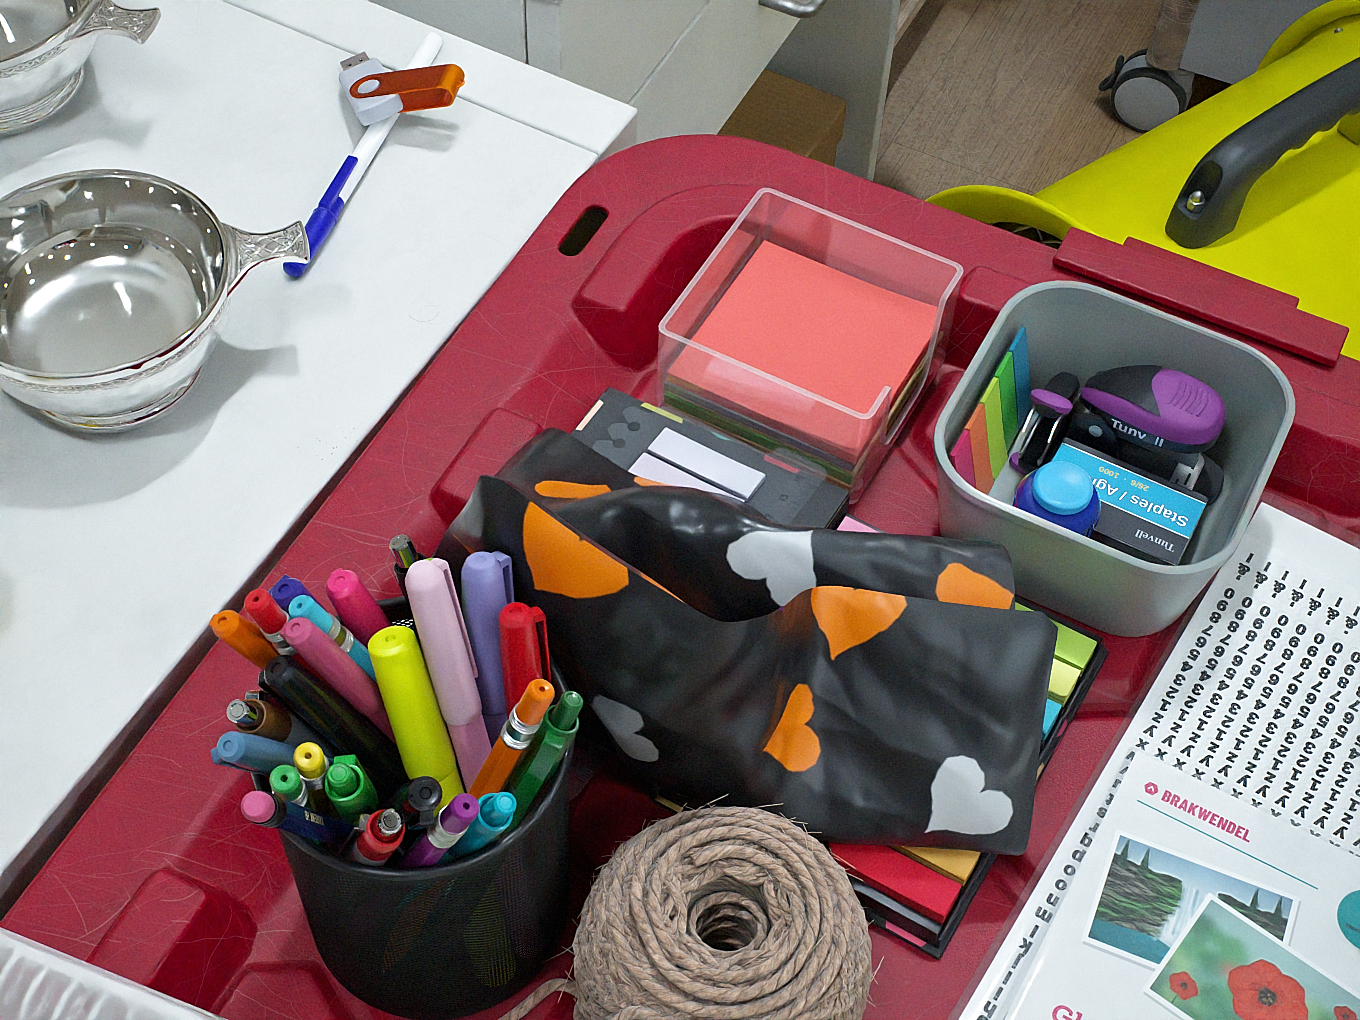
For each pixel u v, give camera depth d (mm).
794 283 723
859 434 664
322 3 855
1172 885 601
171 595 670
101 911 581
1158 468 696
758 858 537
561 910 595
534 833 514
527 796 506
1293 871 605
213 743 615
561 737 496
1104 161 1382
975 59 1965
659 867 535
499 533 514
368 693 513
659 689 534
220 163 795
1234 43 1784
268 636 495
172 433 712
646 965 521
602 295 722
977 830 583
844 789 584
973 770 576
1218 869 605
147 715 651
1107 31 1996
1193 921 595
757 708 549
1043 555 640
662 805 619
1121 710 652
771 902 534
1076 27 1999
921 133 1899
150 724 656
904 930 596
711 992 514
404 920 516
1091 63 1966
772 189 717
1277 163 1322
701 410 702
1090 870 604
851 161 1702
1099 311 691
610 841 613
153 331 719
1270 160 1244
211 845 598
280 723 501
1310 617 669
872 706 578
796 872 536
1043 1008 577
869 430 670
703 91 1142
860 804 583
